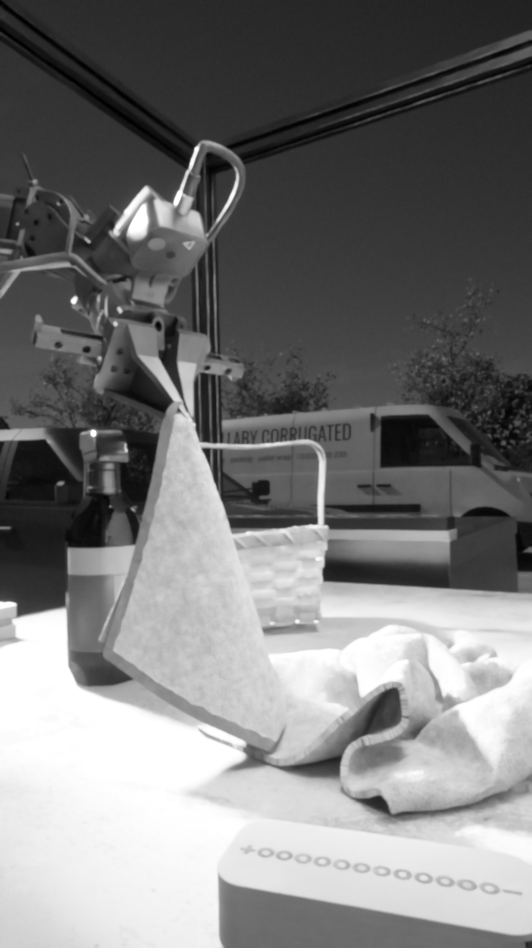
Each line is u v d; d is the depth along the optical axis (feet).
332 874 0.769
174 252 1.529
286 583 2.440
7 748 1.457
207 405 4.104
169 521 1.388
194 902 0.900
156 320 1.566
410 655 1.500
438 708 1.415
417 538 4.111
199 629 1.333
